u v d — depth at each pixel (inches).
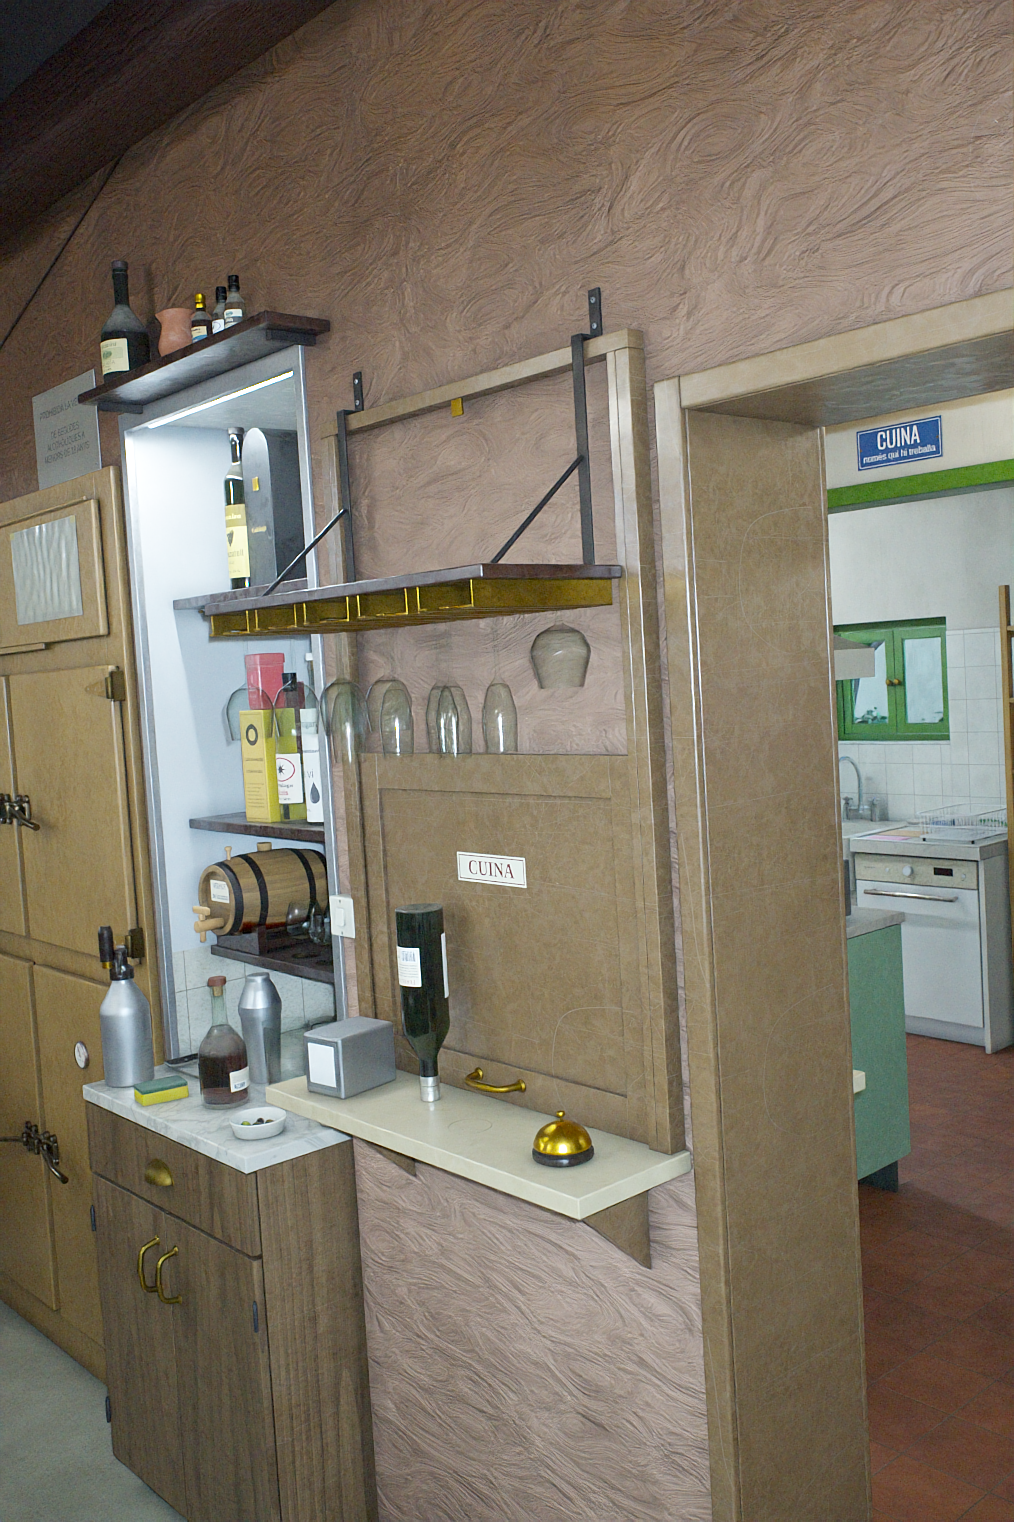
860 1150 162.88
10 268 129.20
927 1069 216.18
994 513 237.94
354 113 87.34
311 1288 96.03
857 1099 162.40
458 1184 88.75
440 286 82.44
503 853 81.57
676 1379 75.32
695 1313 73.81
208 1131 98.25
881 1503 107.08
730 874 71.47
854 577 260.35
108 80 93.97
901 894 229.54
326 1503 96.99
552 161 74.49
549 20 73.76
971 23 55.92
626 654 71.66
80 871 124.22
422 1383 93.75
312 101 90.64
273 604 78.57
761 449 73.00
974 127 56.21
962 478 126.86
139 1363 108.30
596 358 72.04
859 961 162.50
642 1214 75.37
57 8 94.14
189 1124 100.09
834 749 77.67
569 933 77.82
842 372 62.00
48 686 126.05
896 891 232.94
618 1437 79.27
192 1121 100.75
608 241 71.92
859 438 135.27
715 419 70.43
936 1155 179.49
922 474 129.93
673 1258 74.70
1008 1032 226.08
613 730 74.70
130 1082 110.40
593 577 69.71
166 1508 111.99
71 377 121.38
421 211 83.18
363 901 91.79
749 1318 72.77
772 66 63.33
